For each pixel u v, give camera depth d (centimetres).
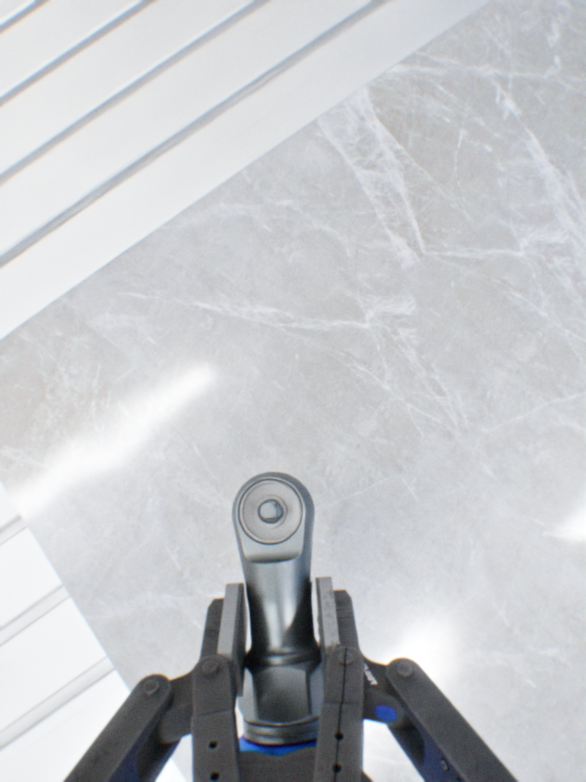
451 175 37.5
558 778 32.2
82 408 36.9
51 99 40.2
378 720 17.9
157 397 36.7
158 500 35.8
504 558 34.1
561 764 32.3
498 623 33.6
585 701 32.7
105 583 35.3
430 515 34.7
